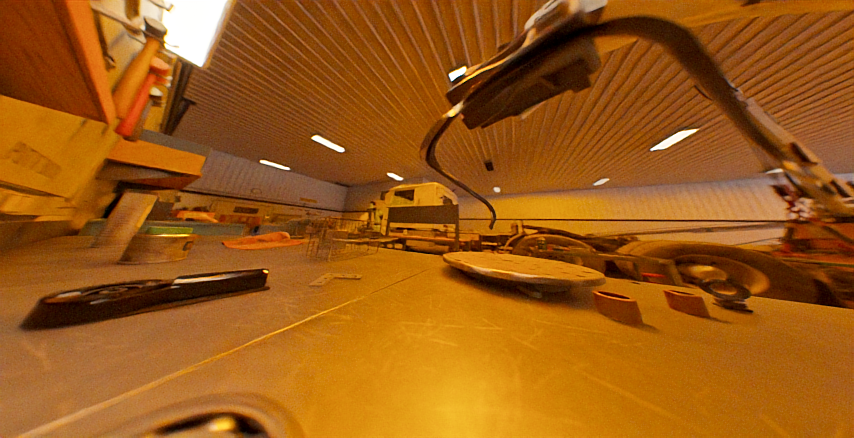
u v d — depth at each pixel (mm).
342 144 6350
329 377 91
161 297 157
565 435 70
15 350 99
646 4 149
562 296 231
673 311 198
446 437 67
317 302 179
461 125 4887
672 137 4758
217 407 63
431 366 102
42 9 127
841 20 2258
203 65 636
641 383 97
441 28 2550
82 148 482
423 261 440
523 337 135
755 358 122
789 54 2682
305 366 97
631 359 115
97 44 168
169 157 926
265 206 8734
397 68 3219
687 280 2048
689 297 196
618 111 4071
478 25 2498
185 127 5657
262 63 3266
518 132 5094
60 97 223
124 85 368
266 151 7289
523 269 260
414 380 92
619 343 133
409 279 276
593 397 87
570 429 72
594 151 6003
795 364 118
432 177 9790
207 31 519
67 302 125
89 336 113
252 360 100
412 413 75
